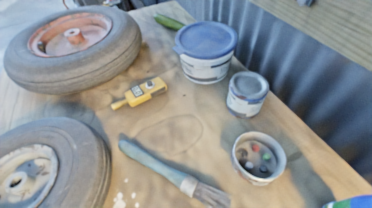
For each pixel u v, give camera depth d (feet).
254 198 0.972
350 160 1.512
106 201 1.004
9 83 1.688
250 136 1.124
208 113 1.341
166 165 1.051
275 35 1.705
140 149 1.117
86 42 1.741
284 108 1.330
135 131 1.279
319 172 1.036
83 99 1.504
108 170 0.980
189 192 0.934
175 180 0.978
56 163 0.920
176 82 1.568
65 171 0.882
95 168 0.909
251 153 1.116
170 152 1.165
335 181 1.001
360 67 1.182
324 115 1.526
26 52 1.487
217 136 1.217
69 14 1.906
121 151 1.142
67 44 1.739
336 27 0.862
